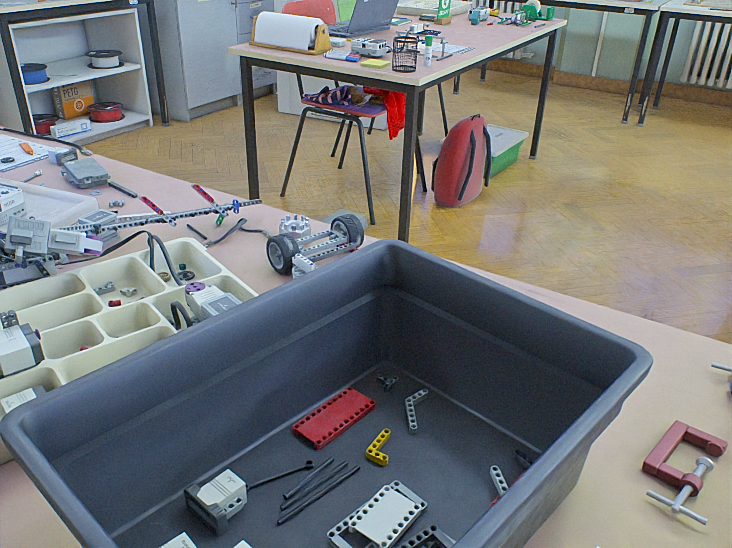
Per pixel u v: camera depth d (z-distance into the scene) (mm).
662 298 2301
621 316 866
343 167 3351
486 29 2885
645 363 530
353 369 721
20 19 3110
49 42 3635
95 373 498
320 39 2285
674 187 3241
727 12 3635
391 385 712
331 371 693
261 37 2375
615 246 2649
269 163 3370
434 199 2969
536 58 5239
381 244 702
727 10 3684
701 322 2173
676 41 4670
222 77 4062
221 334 572
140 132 3752
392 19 2996
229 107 4256
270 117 4087
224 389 584
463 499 586
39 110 3700
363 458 626
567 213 2924
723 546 555
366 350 728
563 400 602
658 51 3915
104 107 3748
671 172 3428
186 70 3794
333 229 1000
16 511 565
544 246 2630
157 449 549
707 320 2185
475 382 673
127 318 788
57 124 3619
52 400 472
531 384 622
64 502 392
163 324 750
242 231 1056
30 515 562
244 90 2453
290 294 620
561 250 2604
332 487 591
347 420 661
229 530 550
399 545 542
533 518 530
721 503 596
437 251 2565
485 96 4698
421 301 702
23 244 782
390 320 732
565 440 450
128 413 527
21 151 1350
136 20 3554
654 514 582
